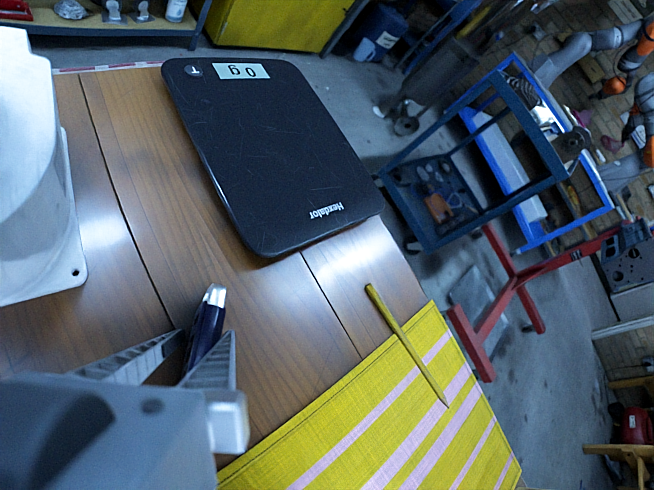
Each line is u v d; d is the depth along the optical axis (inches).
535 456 60.82
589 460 75.07
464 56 60.53
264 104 11.74
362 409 9.61
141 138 9.16
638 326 95.01
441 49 61.54
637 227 42.44
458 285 67.00
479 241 80.33
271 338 9.08
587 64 81.31
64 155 7.33
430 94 70.69
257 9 50.98
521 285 72.07
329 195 11.62
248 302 9.14
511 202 43.01
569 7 79.71
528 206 83.96
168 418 2.75
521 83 37.63
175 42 51.37
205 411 3.42
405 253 61.44
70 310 6.44
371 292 11.55
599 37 63.31
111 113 8.85
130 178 8.52
